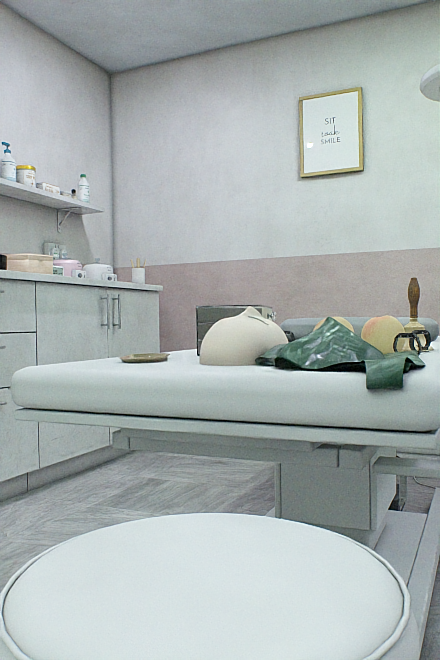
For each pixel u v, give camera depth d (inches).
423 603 49.66
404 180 118.58
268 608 16.71
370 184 121.42
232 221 134.52
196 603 17.11
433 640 48.90
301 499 60.51
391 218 119.80
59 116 129.61
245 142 132.84
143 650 14.71
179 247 140.36
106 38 129.18
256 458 36.17
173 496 91.85
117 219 147.58
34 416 37.40
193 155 138.38
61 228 130.06
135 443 39.82
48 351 96.72
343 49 123.18
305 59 126.66
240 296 134.00
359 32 121.71
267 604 16.95
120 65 143.05
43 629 15.88
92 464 111.44
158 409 33.29
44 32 125.15
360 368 32.88
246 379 31.18
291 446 32.75
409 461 35.63
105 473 106.65
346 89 122.01
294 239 128.47
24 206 119.54
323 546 21.37
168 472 106.77
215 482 99.58
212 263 136.78
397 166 119.09
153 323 127.54
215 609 16.71
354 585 18.16
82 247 136.86
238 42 132.18
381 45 119.91
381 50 119.93
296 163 127.95
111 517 82.18
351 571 19.18
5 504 88.68
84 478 103.34
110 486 98.02
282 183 129.37
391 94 119.29
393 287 119.86
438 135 115.69
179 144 139.88
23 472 91.12
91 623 16.06
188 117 138.75
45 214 125.31
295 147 127.98
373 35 120.53
